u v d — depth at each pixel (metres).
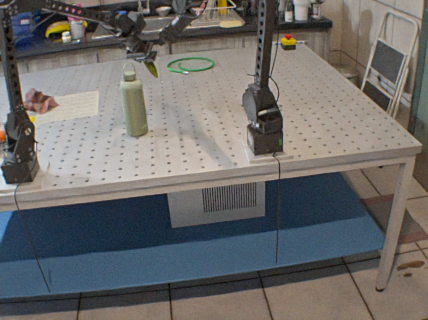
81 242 1.809
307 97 1.791
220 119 1.645
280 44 2.645
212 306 1.771
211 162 1.374
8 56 1.169
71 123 1.699
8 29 1.163
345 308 1.708
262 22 1.219
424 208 2.238
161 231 1.852
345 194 2.008
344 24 3.255
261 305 1.760
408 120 2.501
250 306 1.759
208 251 1.729
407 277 1.821
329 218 1.862
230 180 1.370
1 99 2.018
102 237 1.833
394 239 1.614
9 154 1.261
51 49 2.495
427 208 2.236
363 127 1.530
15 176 1.286
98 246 1.783
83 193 1.308
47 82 2.178
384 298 1.732
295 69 2.107
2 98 2.030
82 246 1.786
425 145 2.328
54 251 1.762
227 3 3.090
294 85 1.917
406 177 1.470
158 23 2.953
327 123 1.571
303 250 1.699
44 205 1.321
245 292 1.829
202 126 1.601
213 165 1.357
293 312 1.714
